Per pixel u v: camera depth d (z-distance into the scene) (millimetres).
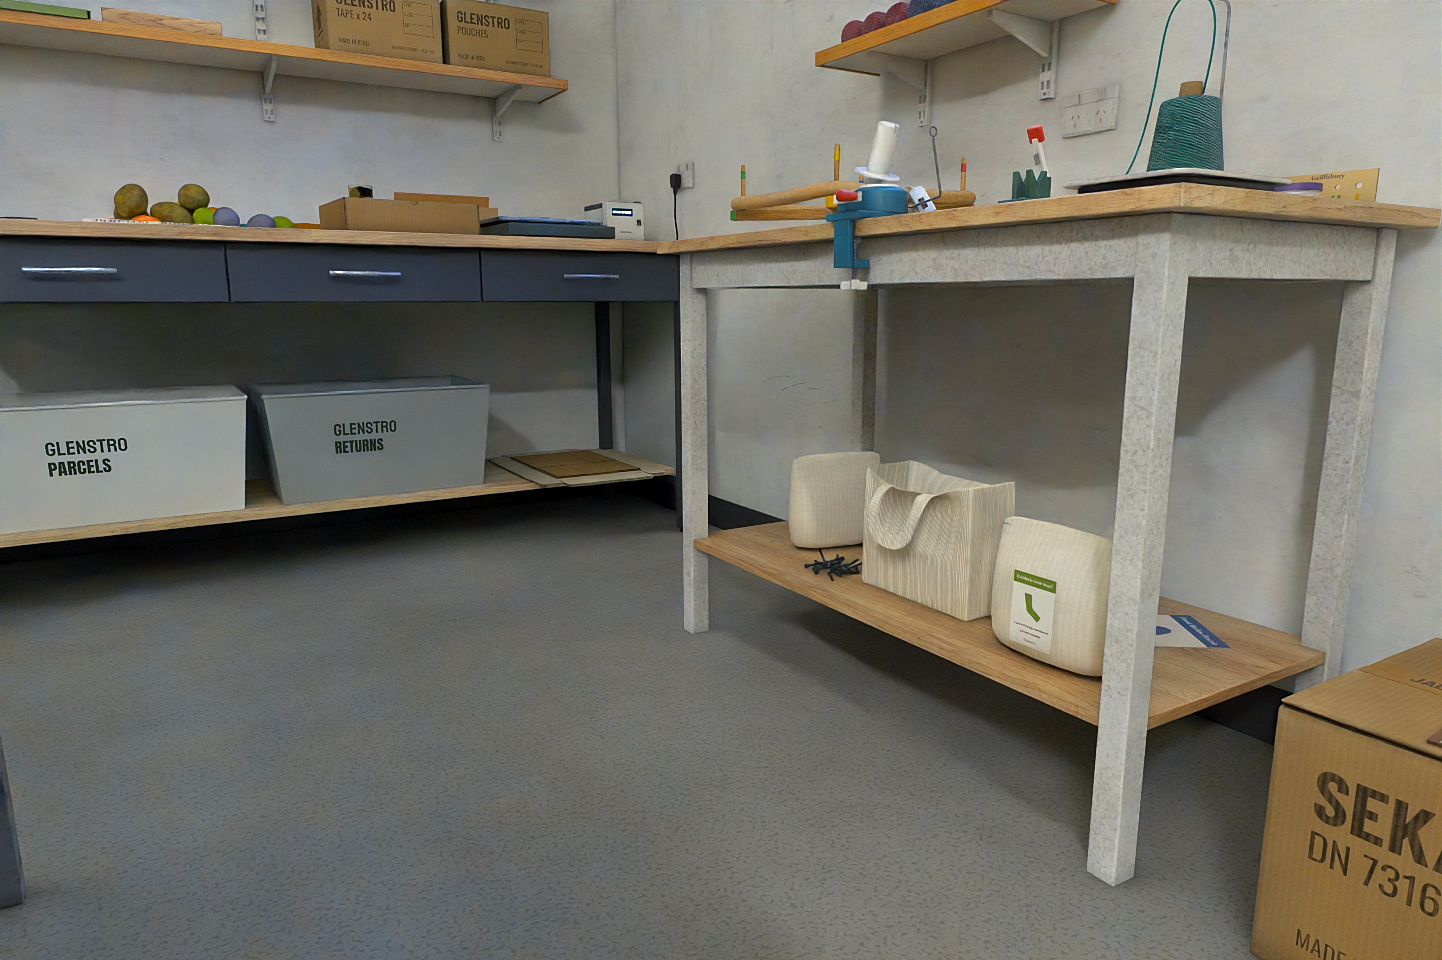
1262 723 1580
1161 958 1061
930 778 1461
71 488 2273
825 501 1936
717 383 2988
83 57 2571
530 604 2302
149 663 1931
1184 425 1647
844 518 1953
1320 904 994
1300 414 1479
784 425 2694
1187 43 1572
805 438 2613
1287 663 1347
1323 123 1407
